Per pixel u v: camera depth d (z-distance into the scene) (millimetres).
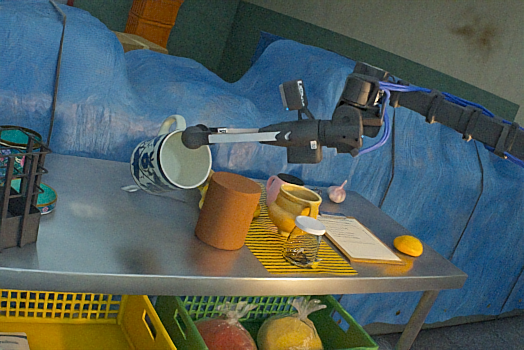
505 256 2543
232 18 6763
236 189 1010
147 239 983
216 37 6780
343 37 4938
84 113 1334
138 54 1857
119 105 1381
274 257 1080
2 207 748
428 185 2035
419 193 2032
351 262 1175
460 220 2244
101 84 1362
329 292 1088
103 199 1078
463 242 2314
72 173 1146
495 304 2714
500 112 3454
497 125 815
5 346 1109
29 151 837
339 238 1273
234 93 1710
